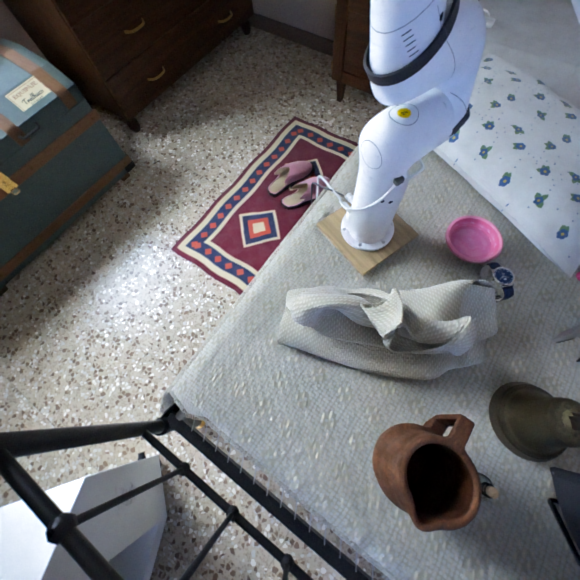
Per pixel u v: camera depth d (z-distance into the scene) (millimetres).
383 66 384
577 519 482
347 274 723
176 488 1042
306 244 757
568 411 481
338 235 739
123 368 1206
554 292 669
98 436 547
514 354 626
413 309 608
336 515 544
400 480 404
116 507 781
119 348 1238
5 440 381
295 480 568
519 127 694
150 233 1442
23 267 1372
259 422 610
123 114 1565
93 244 1435
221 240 1400
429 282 697
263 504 731
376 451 505
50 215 1352
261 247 1375
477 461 566
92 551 330
